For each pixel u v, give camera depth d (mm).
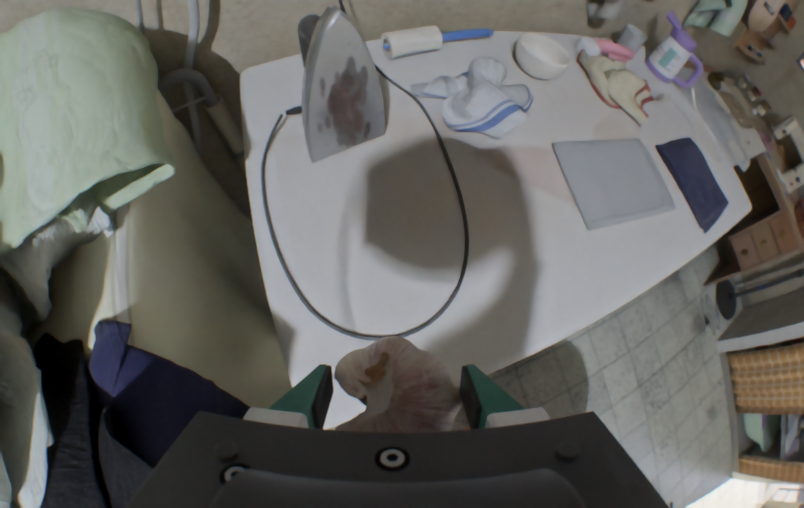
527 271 418
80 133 166
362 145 463
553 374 1172
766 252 914
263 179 425
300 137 460
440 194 446
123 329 211
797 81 604
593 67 542
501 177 465
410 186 446
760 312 1113
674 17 502
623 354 1218
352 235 414
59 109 153
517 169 474
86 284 220
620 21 641
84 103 166
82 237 229
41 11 165
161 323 278
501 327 390
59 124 154
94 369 181
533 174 474
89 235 231
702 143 587
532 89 546
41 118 143
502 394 106
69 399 148
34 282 153
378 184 442
